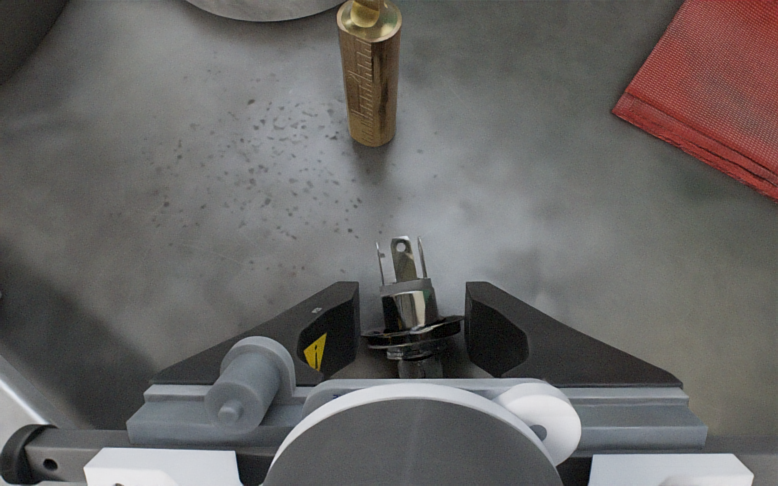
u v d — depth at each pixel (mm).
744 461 87
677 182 227
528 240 212
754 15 261
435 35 255
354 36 161
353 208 213
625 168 229
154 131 224
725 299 206
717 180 229
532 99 242
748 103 240
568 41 259
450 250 208
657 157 232
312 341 137
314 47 248
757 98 242
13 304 190
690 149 230
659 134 234
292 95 236
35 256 198
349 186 218
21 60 235
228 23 252
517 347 133
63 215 206
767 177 221
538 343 120
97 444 92
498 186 221
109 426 175
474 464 56
